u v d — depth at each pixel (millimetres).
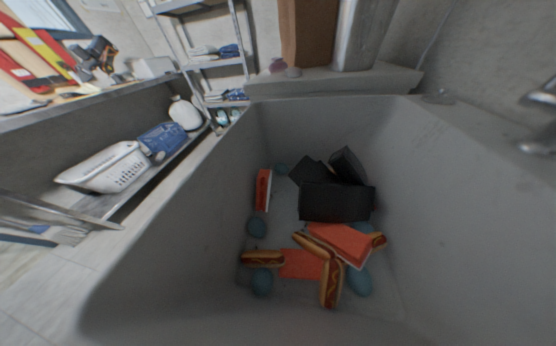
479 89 266
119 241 997
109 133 1281
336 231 312
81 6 1036
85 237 1049
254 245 395
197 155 1754
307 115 434
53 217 994
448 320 191
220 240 274
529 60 203
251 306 210
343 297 294
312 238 350
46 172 952
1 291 816
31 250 1010
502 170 157
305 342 137
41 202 693
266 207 431
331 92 409
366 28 327
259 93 444
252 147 427
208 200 237
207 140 2026
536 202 130
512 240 143
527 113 203
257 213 470
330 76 387
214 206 253
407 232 284
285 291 312
